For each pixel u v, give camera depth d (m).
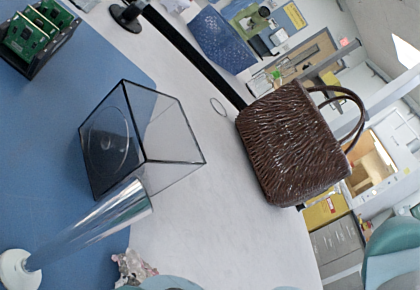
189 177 0.342
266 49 4.058
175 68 0.513
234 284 0.287
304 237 0.642
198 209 0.319
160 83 0.419
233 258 0.319
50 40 0.192
